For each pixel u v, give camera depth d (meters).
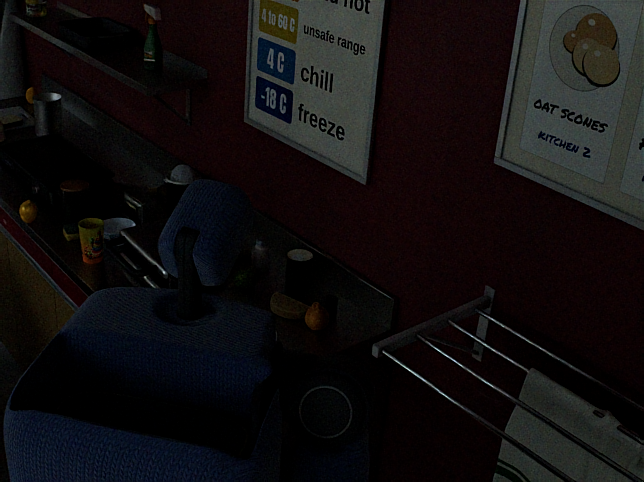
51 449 1.066
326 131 2.419
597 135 1.724
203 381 1.209
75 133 3.582
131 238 2.499
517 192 1.944
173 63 3.000
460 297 2.175
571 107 1.758
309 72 2.414
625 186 1.701
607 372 1.862
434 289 2.244
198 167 3.062
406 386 2.435
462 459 2.319
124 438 1.047
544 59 1.781
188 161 3.109
